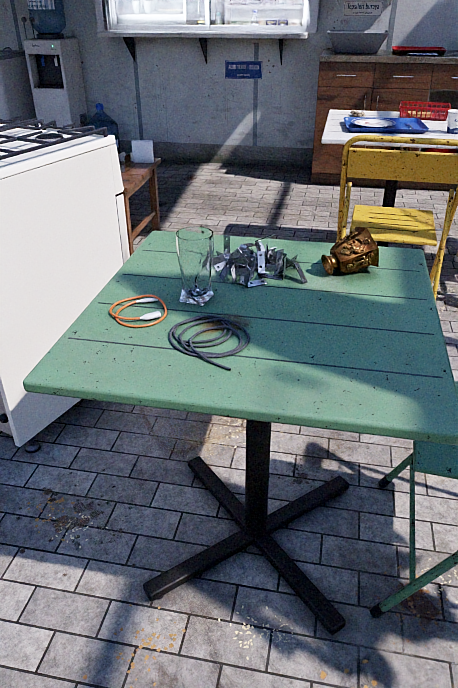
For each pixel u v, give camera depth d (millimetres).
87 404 2044
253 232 3492
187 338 1029
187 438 1887
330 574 1447
